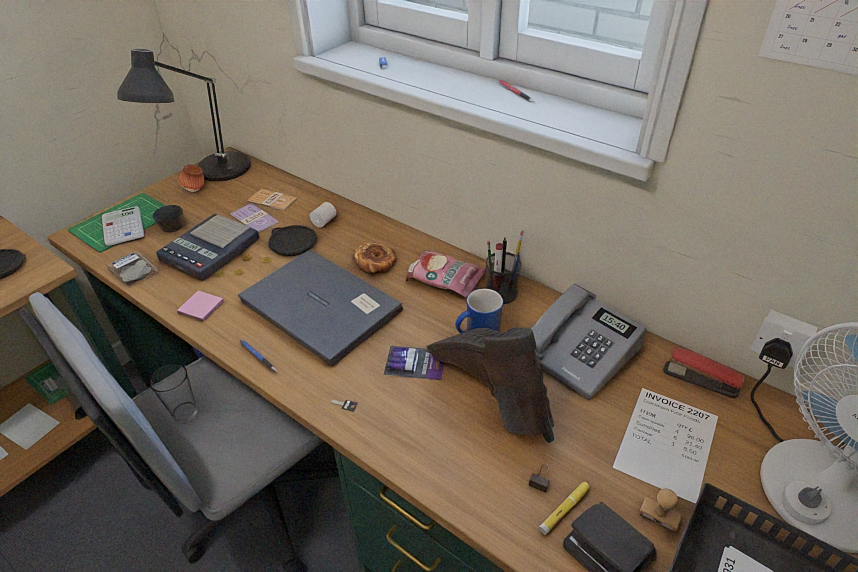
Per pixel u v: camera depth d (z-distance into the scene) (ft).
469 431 3.828
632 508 3.415
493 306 4.446
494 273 4.528
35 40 5.456
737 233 3.634
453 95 4.444
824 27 2.815
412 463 3.663
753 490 3.483
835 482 3.298
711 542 3.247
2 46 5.275
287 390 4.111
